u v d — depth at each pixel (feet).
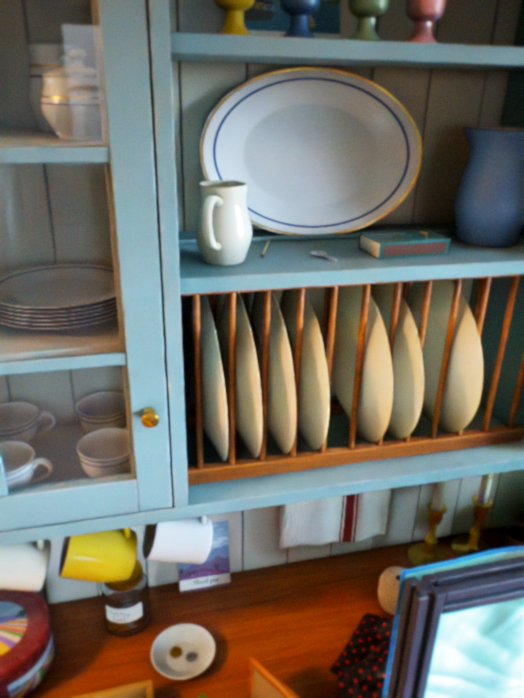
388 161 3.137
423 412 3.505
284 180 3.039
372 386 2.882
